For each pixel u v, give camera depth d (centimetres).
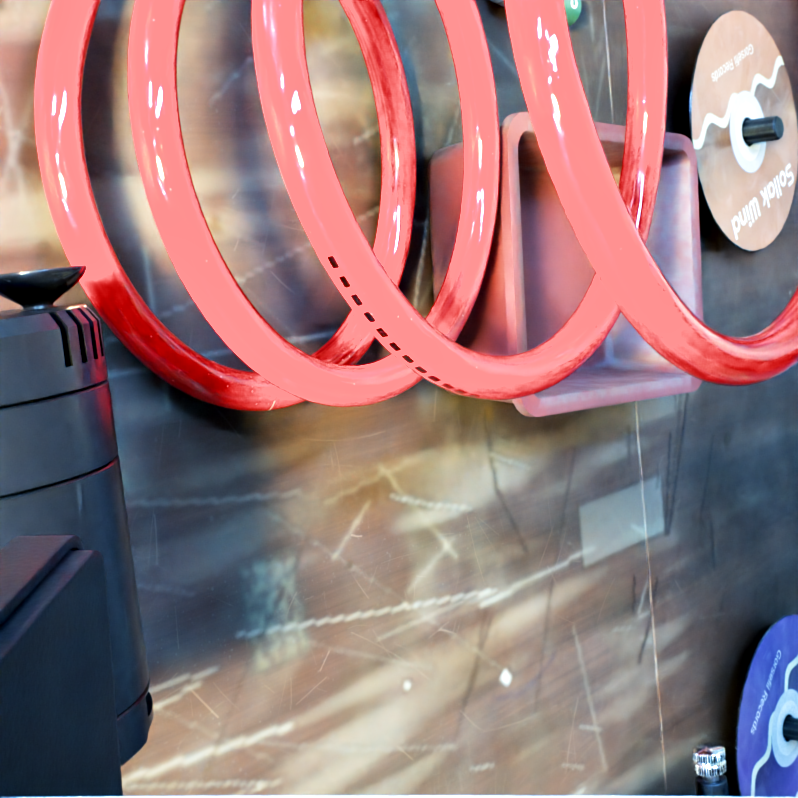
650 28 40.4
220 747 41.7
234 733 42.1
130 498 39.0
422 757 49.3
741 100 66.2
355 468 46.5
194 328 40.9
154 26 33.6
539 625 55.1
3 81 35.7
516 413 53.9
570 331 39.0
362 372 39.3
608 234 28.3
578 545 57.4
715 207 64.1
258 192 42.9
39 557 10.8
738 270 69.0
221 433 41.7
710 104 63.7
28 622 9.7
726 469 68.0
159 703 39.8
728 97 65.2
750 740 67.1
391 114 46.0
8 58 35.8
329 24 45.4
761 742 68.1
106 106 38.3
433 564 49.8
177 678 40.4
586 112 27.8
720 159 64.5
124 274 36.6
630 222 28.5
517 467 53.9
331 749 45.6
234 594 42.1
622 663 60.2
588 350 39.1
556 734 56.1
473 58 43.7
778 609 72.7
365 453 46.9
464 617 51.2
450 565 50.6
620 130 51.4
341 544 45.9
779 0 72.7
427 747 49.5
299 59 31.3
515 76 53.8
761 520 71.1
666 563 63.2
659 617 62.7
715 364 31.3
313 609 44.9
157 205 33.6
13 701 9.3
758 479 70.8
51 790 10.1
